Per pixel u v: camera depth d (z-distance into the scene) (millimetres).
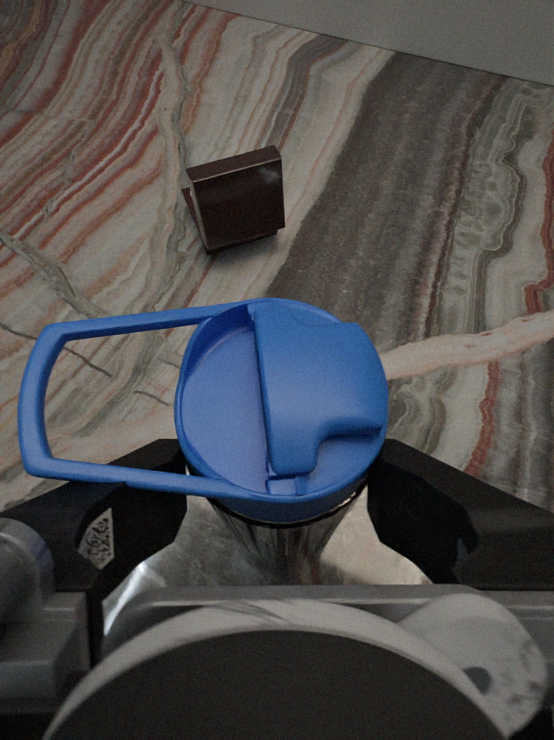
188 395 150
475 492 112
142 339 396
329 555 314
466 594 54
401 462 131
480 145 512
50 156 507
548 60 541
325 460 131
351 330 143
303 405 129
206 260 437
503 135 519
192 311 148
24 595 71
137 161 503
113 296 418
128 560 120
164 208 469
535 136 518
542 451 348
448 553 111
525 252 439
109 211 468
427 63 586
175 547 317
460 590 57
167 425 359
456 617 51
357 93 558
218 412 147
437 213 464
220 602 54
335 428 128
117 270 432
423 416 361
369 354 140
